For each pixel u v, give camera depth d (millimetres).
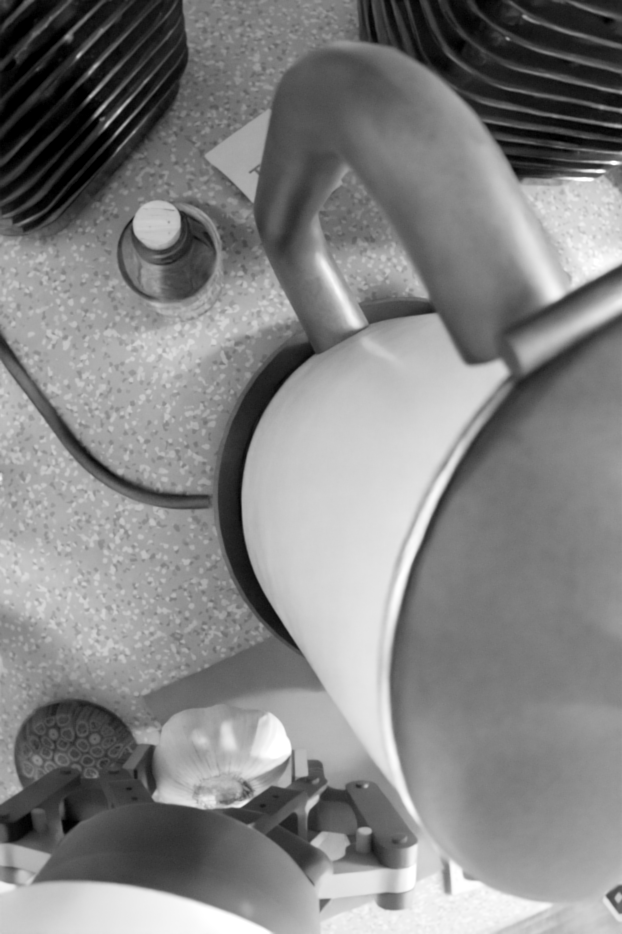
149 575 296
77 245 274
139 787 191
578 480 79
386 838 166
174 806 136
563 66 158
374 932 337
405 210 92
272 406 241
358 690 104
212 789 232
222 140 276
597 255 303
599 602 79
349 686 110
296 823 191
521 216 90
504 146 229
